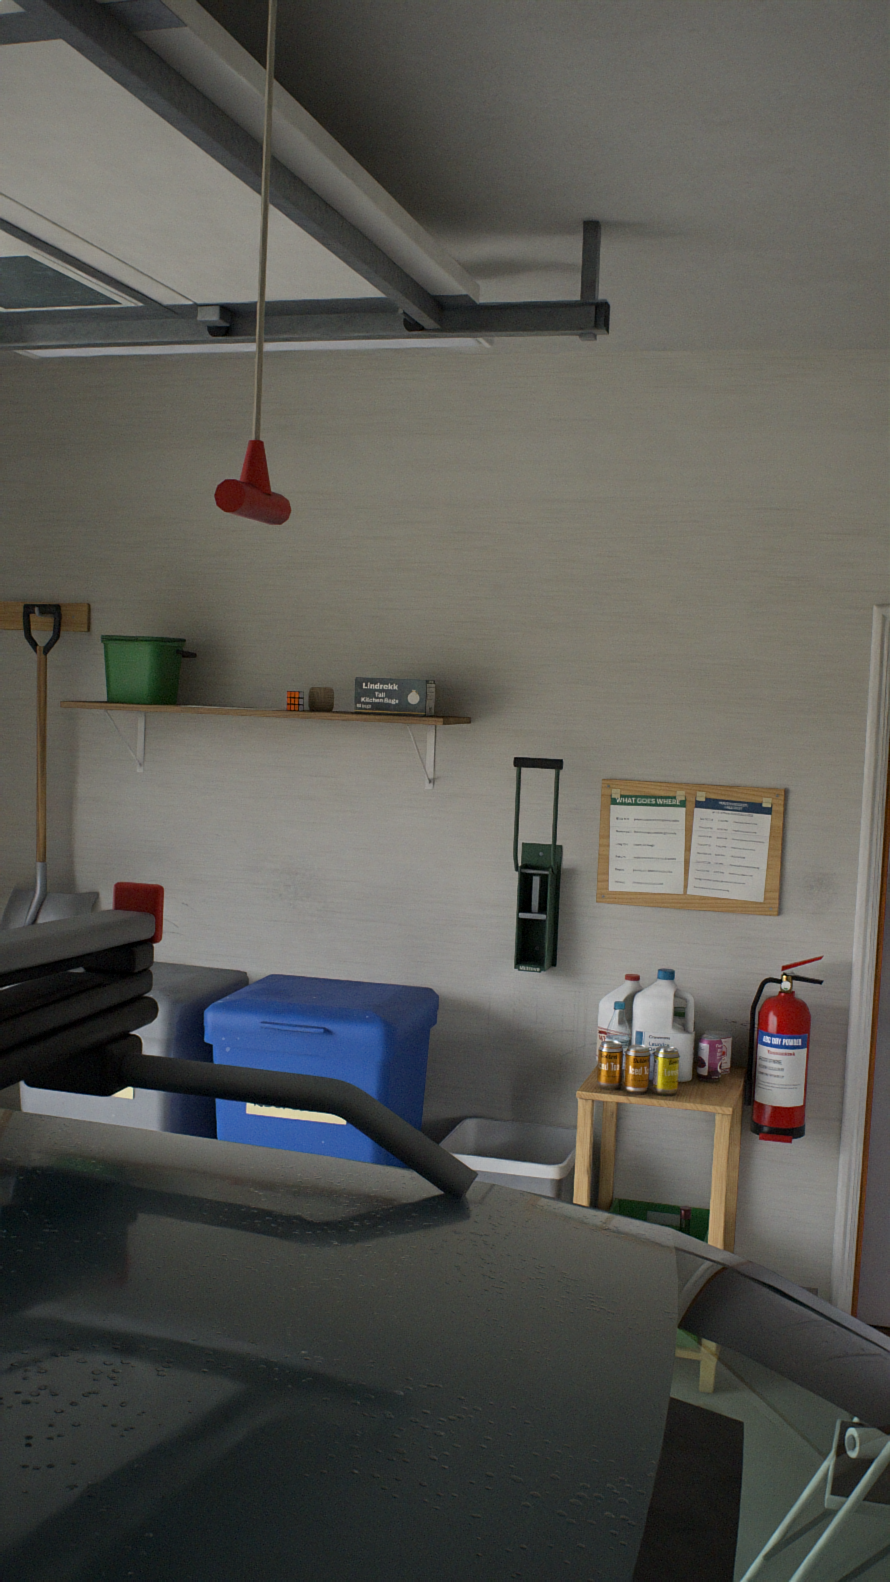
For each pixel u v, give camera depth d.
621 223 3.139
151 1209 0.981
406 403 4.542
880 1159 4.404
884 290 3.563
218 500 0.986
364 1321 0.818
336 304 3.195
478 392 4.482
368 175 2.466
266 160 1.003
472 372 4.483
